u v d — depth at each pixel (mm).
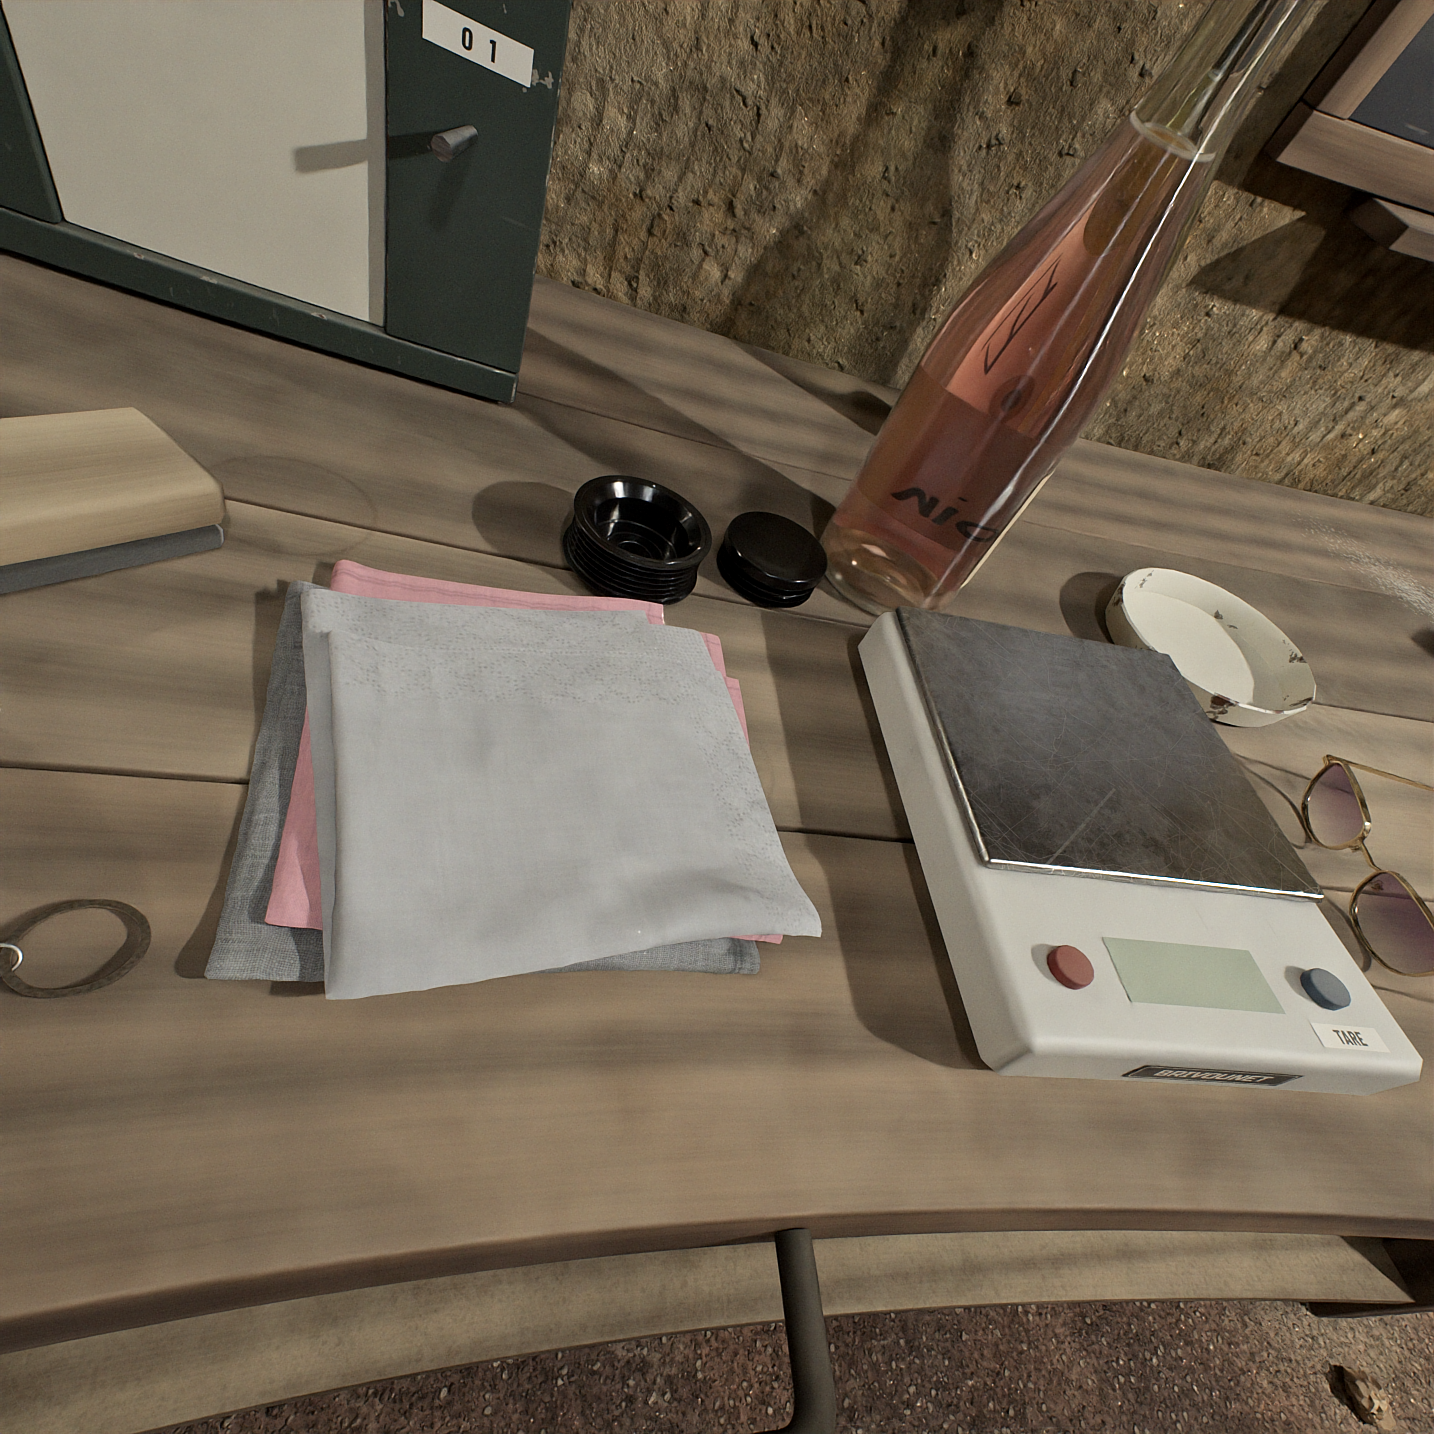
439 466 455
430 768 324
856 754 428
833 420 641
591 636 404
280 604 365
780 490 557
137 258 436
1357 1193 369
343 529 404
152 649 334
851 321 672
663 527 459
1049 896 355
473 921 293
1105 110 596
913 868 393
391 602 373
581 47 537
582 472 495
